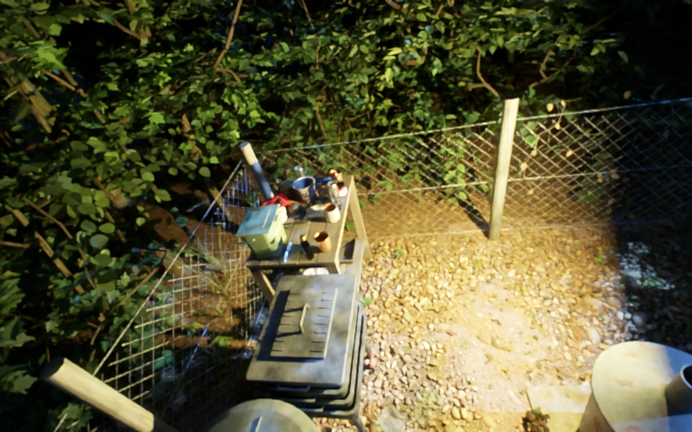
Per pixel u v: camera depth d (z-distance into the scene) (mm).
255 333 2360
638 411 1091
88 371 1518
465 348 1961
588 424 1338
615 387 1162
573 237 2424
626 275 2099
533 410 1598
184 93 2329
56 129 2123
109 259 1560
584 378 1720
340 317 1426
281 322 1455
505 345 1928
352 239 2479
